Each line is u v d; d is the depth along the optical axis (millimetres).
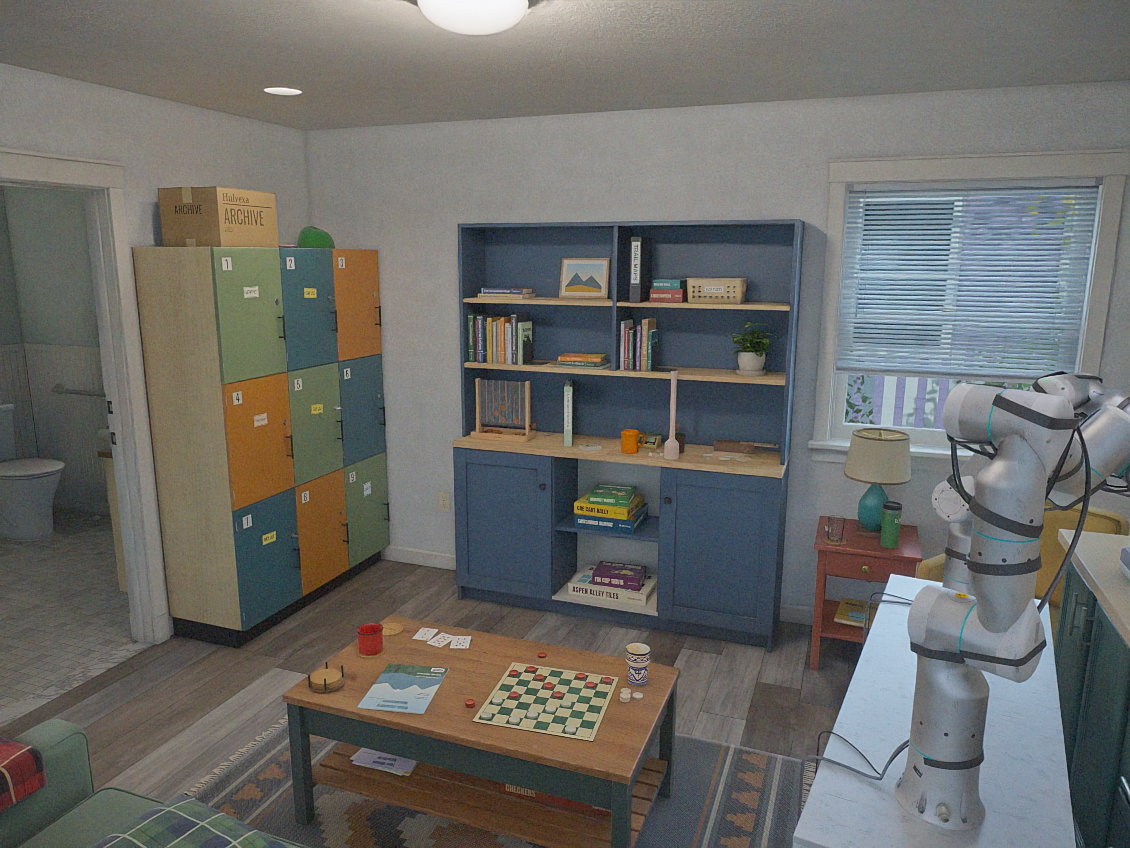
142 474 3570
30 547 4953
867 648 2158
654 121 3758
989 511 1341
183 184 3682
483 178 4113
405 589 4349
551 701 2411
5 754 1885
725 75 3055
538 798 2437
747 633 3727
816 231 3598
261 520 3683
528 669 2583
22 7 2234
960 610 1432
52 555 4825
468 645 2762
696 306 3577
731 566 3639
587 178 3922
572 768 2126
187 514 3624
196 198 3407
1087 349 3299
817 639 3478
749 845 2454
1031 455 1303
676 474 3641
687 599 3745
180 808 1810
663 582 3763
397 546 4738
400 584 4415
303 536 3976
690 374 3664
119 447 3543
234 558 3573
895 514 3305
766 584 3589
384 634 2830
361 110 3811
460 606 4139
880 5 2198
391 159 4278
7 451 5306
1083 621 2247
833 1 2166
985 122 3290
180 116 3637
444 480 4539
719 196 3718
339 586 4385
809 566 3895
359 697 2435
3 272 5376
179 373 3483
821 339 3662
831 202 3538
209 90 3356
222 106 3715
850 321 3627
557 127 3927
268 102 3617
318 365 3987
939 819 1460
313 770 2583
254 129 4074
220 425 3456
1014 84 3190
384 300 4456
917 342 3548
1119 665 2051
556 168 3967
